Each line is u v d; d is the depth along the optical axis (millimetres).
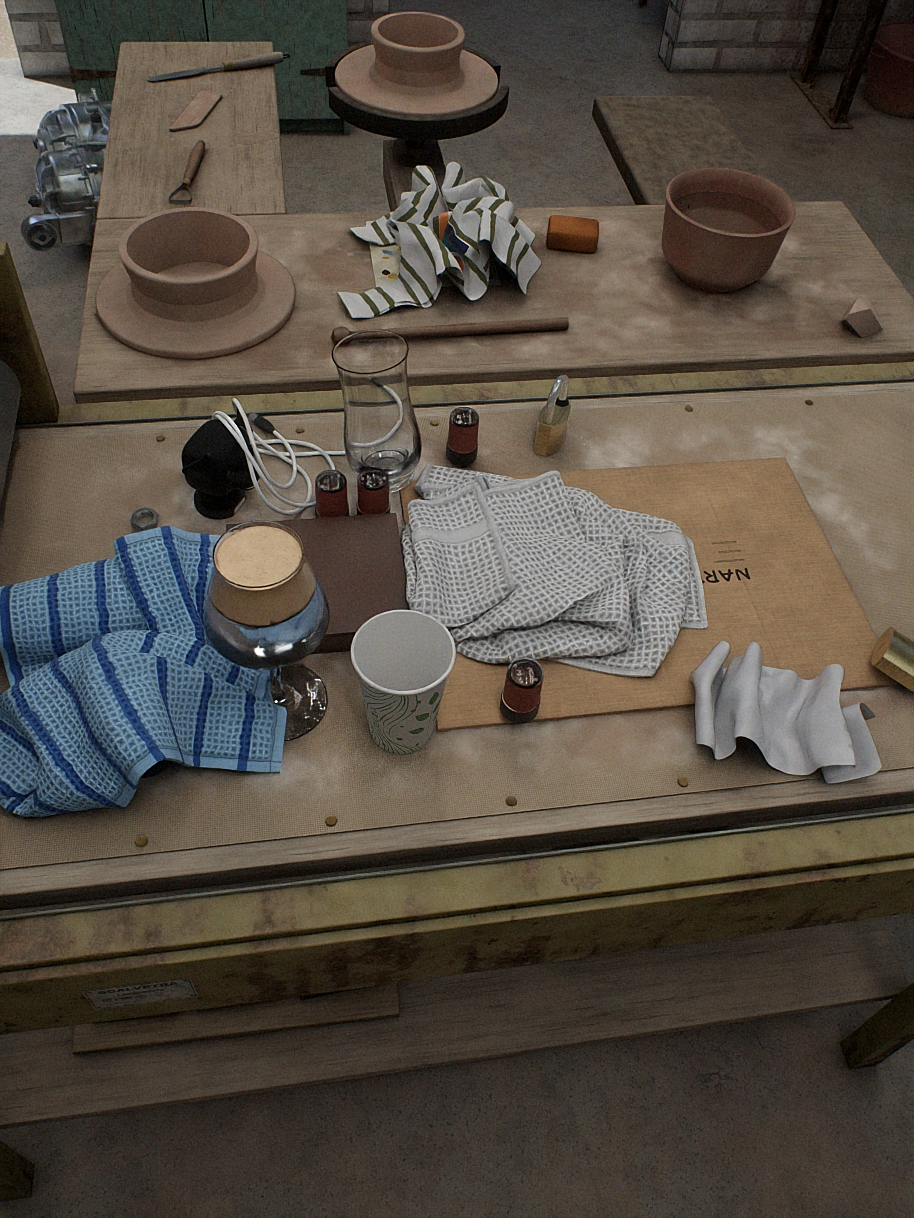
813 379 1205
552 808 813
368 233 1388
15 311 967
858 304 1288
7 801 779
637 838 1429
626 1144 1404
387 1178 1360
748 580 972
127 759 724
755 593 963
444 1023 1280
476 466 1057
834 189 3131
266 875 783
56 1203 1318
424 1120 1408
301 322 1259
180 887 777
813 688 874
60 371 2365
